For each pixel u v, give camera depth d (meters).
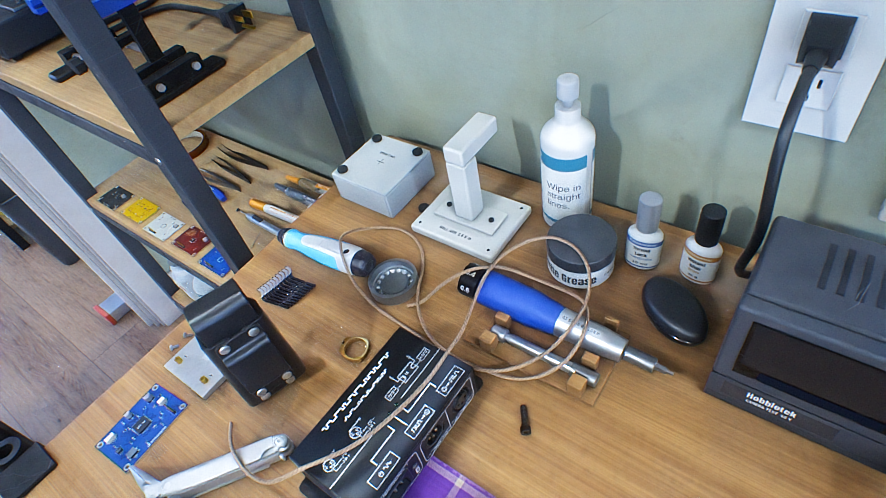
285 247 0.581
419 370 0.409
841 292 0.319
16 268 1.940
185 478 0.404
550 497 0.373
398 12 0.562
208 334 0.380
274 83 0.806
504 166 0.630
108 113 0.550
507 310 0.456
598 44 0.454
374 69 0.648
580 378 0.410
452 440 0.411
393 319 0.491
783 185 0.444
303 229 0.596
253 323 0.396
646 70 0.445
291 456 0.378
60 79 0.613
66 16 0.413
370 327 0.493
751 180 0.457
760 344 0.333
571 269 0.468
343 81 0.668
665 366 0.425
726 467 0.369
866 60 0.346
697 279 0.466
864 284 0.321
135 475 0.418
